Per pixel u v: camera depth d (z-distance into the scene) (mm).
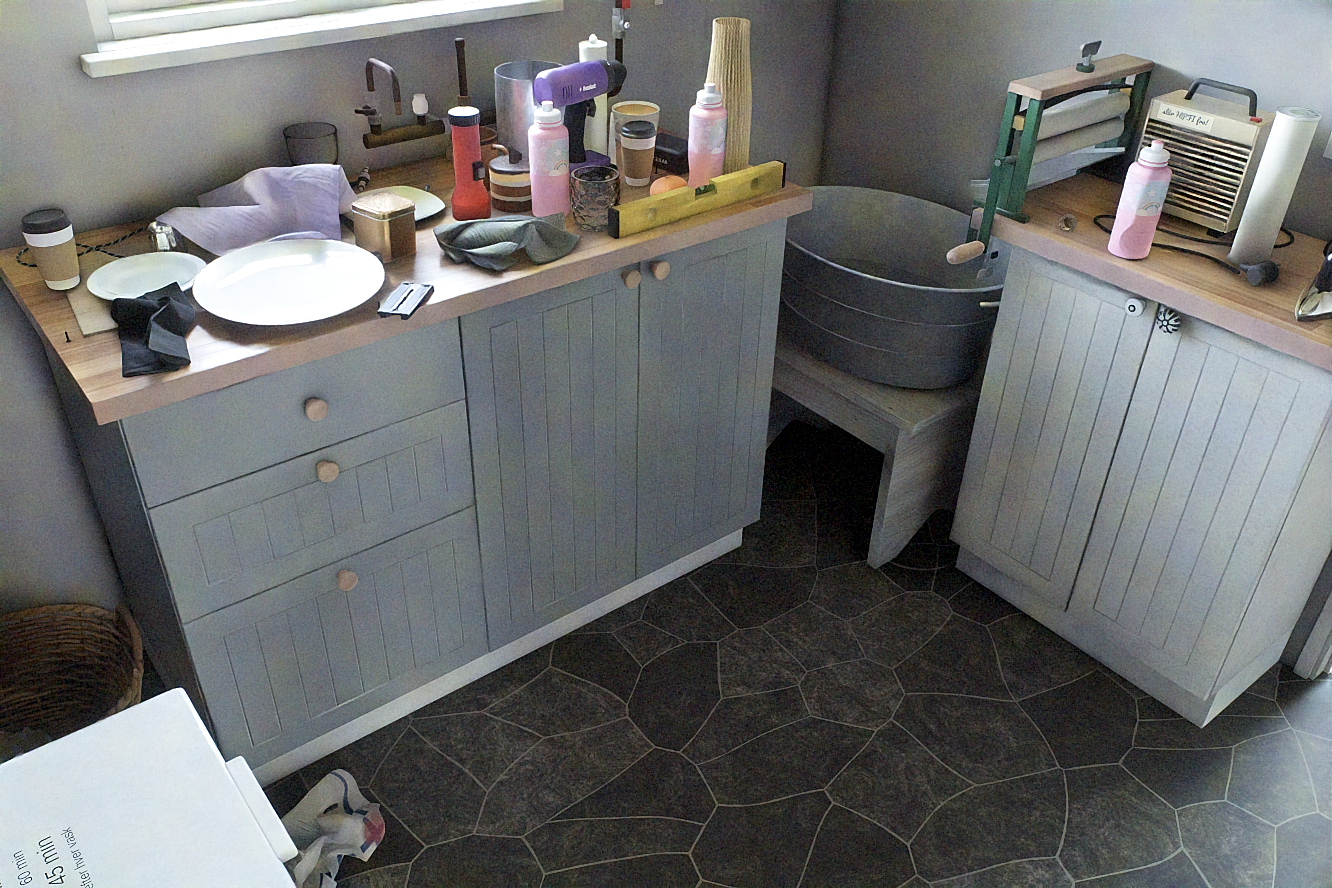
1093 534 2088
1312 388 1671
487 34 2077
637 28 2284
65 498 1971
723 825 1898
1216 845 1887
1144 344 1870
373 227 1680
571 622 2274
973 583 2448
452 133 1791
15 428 1861
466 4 2012
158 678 2154
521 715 2096
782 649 2261
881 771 2004
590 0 2184
